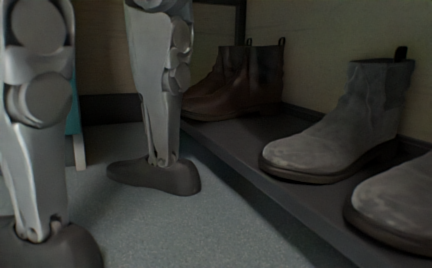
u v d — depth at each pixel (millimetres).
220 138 595
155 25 446
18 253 325
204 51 1053
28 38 256
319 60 734
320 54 729
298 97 817
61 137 316
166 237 405
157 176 527
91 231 415
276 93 788
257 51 738
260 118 770
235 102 754
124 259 362
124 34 930
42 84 273
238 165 439
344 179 414
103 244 388
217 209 477
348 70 474
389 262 230
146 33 456
